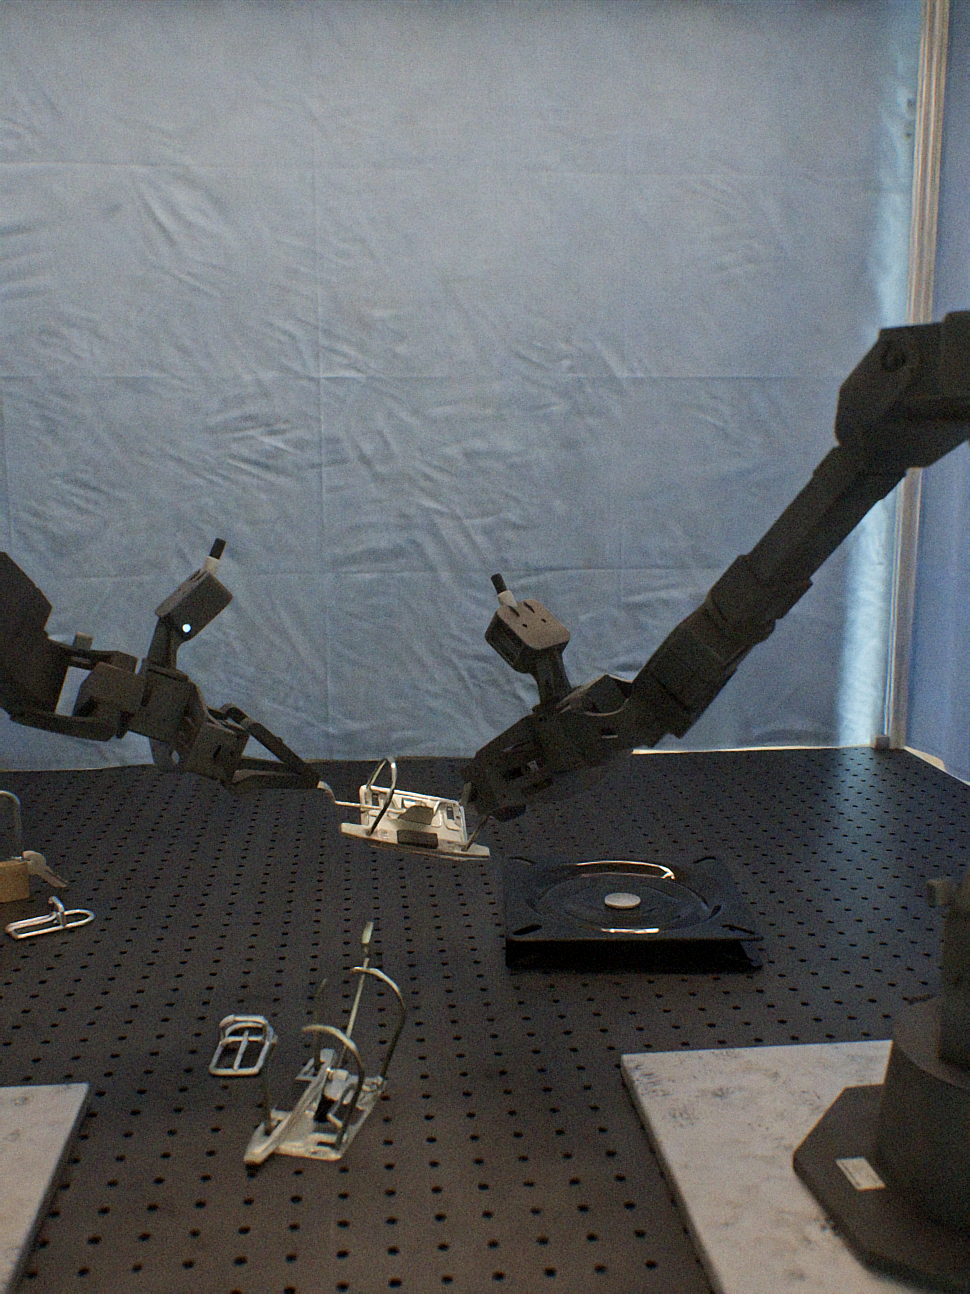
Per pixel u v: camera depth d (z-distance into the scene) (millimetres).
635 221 1547
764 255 1562
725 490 1603
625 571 1619
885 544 1648
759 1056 812
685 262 1555
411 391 1555
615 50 1509
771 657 1655
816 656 1656
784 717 1671
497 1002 921
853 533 1629
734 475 1602
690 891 1090
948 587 1566
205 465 1543
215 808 1406
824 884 1161
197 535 1557
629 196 1541
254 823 1351
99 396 1509
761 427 1598
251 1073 816
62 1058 841
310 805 1416
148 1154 728
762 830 1322
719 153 1535
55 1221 666
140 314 1506
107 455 1523
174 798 1446
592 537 1608
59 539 1529
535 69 1498
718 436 1590
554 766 908
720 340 1571
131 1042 863
